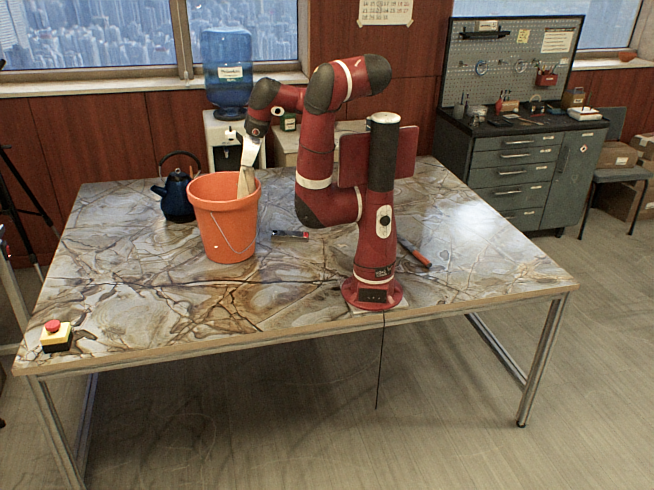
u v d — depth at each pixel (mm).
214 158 2859
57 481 1956
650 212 3845
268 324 1583
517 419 2207
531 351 2617
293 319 1606
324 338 2677
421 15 3028
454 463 2050
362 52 3050
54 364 1426
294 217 2189
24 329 2344
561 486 1971
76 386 2367
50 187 2988
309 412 2259
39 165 2909
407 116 3341
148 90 2831
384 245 1565
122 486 1942
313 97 1277
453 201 2348
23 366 1413
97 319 1590
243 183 1779
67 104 2783
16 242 3104
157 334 1535
